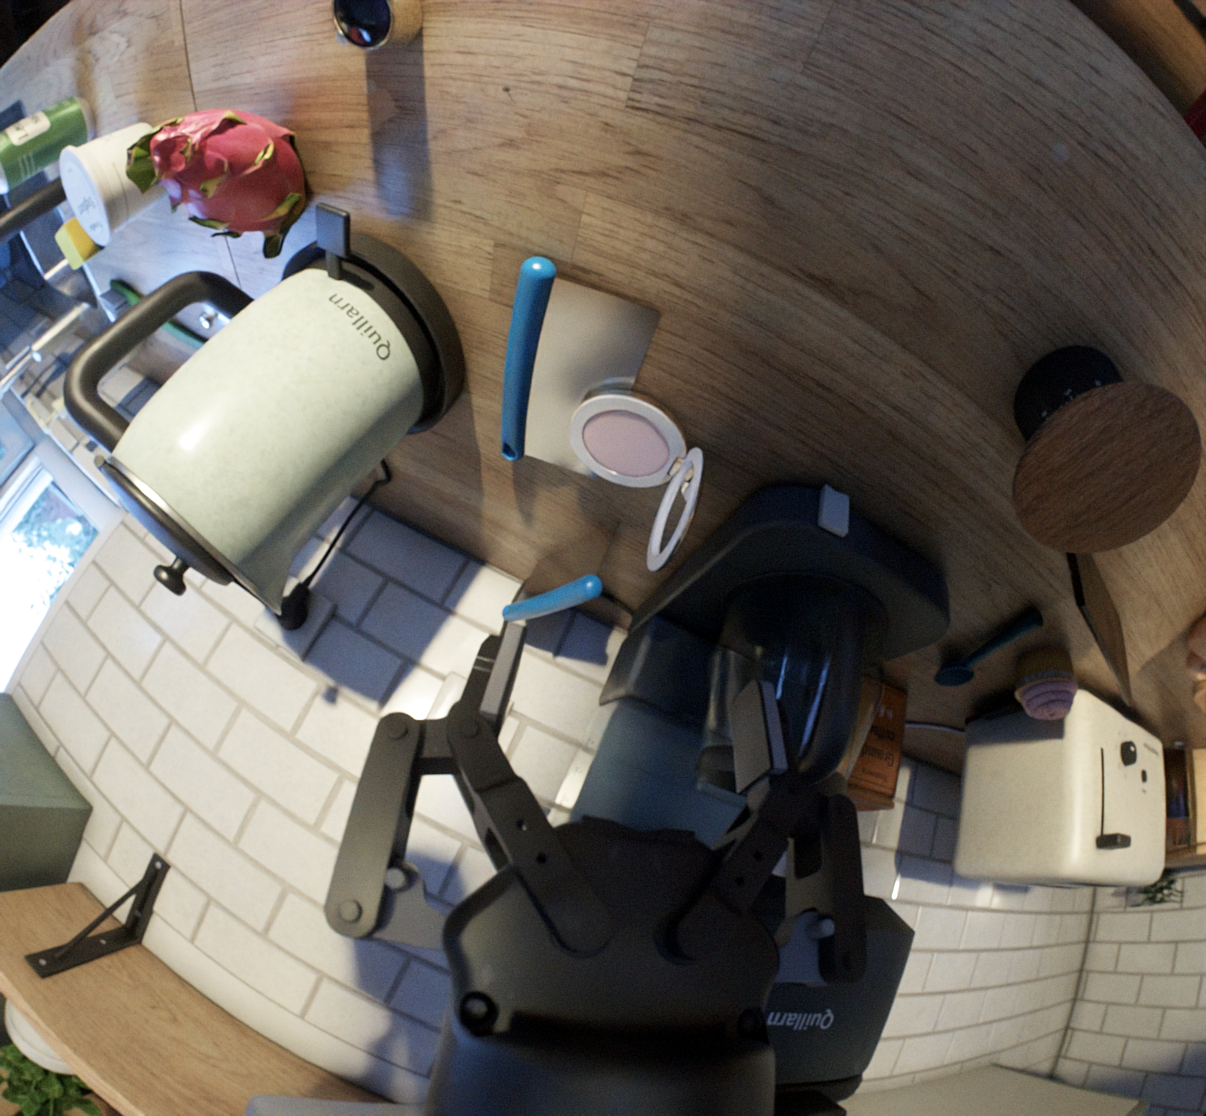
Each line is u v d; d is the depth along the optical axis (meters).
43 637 0.335
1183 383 0.084
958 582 0.259
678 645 0.376
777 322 0.189
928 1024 0.323
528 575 0.531
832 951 0.077
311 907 0.320
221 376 0.172
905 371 0.175
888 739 0.373
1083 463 0.103
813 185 0.130
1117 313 0.092
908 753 0.541
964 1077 0.245
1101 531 0.113
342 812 0.379
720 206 0.154
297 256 0.226
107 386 0.529
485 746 0.108
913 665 0.362
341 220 0.177
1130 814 0.182
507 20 0.105
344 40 0.106
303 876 0.334
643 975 0.071
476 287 0.236
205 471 0.164
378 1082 0.233
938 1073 0.269
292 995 0.262
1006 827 0.256
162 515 0.151
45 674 0.316
